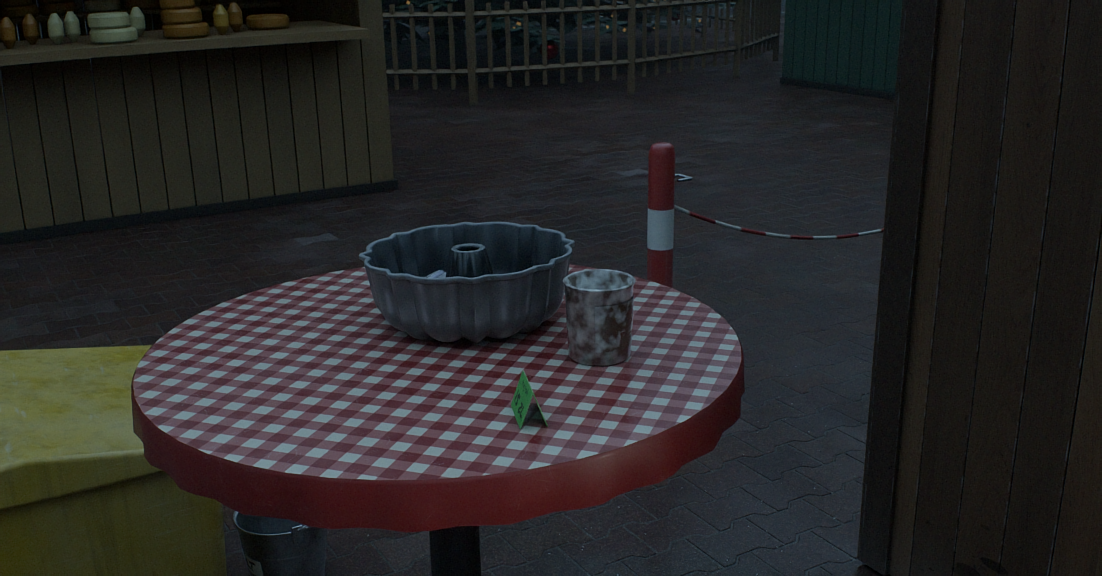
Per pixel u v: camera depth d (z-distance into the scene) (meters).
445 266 1.480
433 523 0.999
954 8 2.219
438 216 6.180
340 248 5.586
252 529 2.718
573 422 1.095
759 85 10.936
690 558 2.785
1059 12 2.015
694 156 7.650
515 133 8.661
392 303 1.303
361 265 5.292
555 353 1.275
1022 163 2.147
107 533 2.154
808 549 2.817
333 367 1.248
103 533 2.149
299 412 1.132
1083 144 2.025
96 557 2.158
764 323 4.413
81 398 2.335
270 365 1.258
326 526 1.008
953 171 2.295
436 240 1.472
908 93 2.343
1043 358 2.186
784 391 3.769
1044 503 2.245
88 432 2.168
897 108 2.377
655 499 3.073
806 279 4.948
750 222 5.916
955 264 2.334
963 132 2.256
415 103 10.264
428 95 10.752
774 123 8.836
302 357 1.279
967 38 2.205
